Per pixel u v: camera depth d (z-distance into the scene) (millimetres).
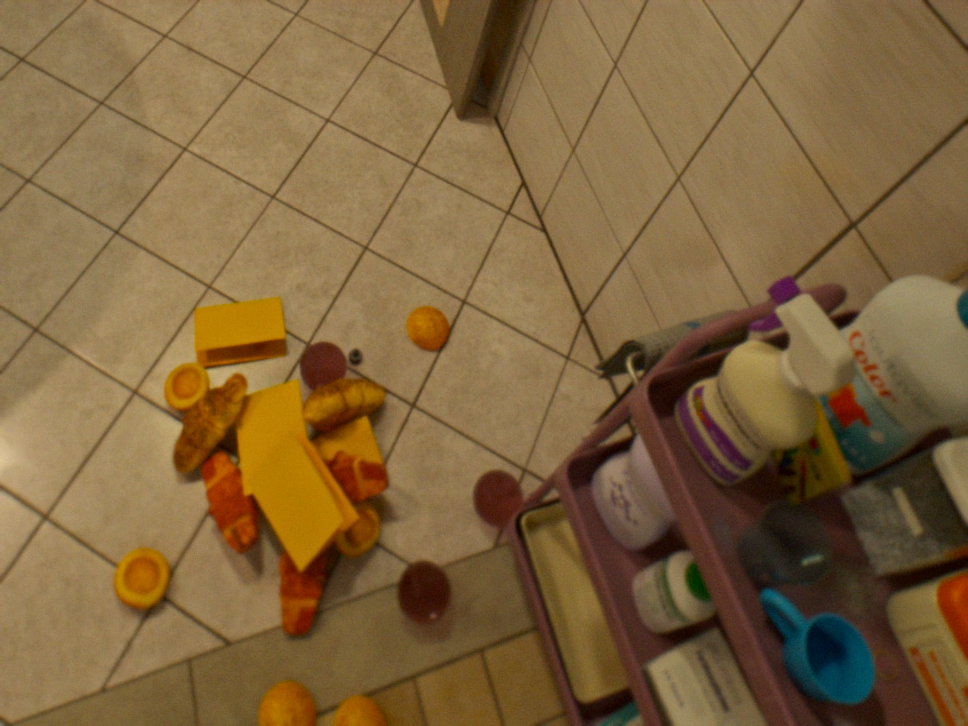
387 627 1288
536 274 1673
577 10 1458
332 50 1959
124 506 1347
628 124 1358
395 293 1616
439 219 1723
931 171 829
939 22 795
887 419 770
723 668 951
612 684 1197
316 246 1656
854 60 899
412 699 1238
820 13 933
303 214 1697
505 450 1464
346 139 1815
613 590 1020
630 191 1384
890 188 881
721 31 1101
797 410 707
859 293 944
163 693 1210
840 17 907
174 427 1427
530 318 1616
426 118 1873
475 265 1670
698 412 815
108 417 1424
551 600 1259
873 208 907
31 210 1635
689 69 1179
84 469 1373
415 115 1874
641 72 1297
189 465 1353
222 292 1580
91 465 1377
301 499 1274
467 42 1743
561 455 1470
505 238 1714
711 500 817
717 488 825
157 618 1262
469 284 1644
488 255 1687
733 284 1161
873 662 707
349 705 1204
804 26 959
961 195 802
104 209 1653
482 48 1692
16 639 1228
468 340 1576
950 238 821
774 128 1033
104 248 1606
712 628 1008
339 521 1230
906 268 877
